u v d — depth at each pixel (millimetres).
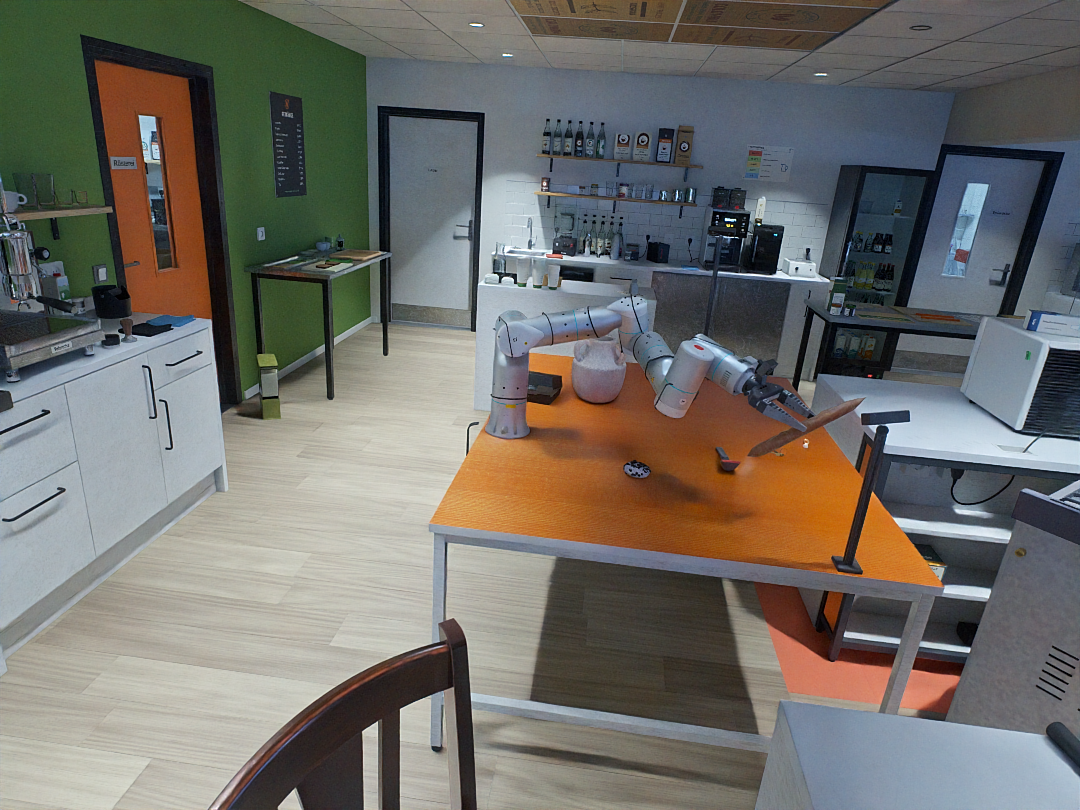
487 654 2459
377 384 5200
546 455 2222
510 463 2144
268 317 4910
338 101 5715
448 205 6678
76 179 3046
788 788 1029
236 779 788
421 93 6254
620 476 2110
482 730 2131
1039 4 2952
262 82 4504
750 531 1839
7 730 2009
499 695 2275
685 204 6113
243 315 4569
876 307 4756
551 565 3030
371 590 2768
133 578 2734
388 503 3459
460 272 6891
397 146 6543
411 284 6991
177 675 2260
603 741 2123
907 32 3662
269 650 2401
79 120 3029
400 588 2794
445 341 6535
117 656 2322
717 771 2046
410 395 5017
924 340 6597
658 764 2055
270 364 4244
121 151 3450
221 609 2591
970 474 2448
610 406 2719
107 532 2627
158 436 2878
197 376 3109
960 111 5647
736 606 2838
